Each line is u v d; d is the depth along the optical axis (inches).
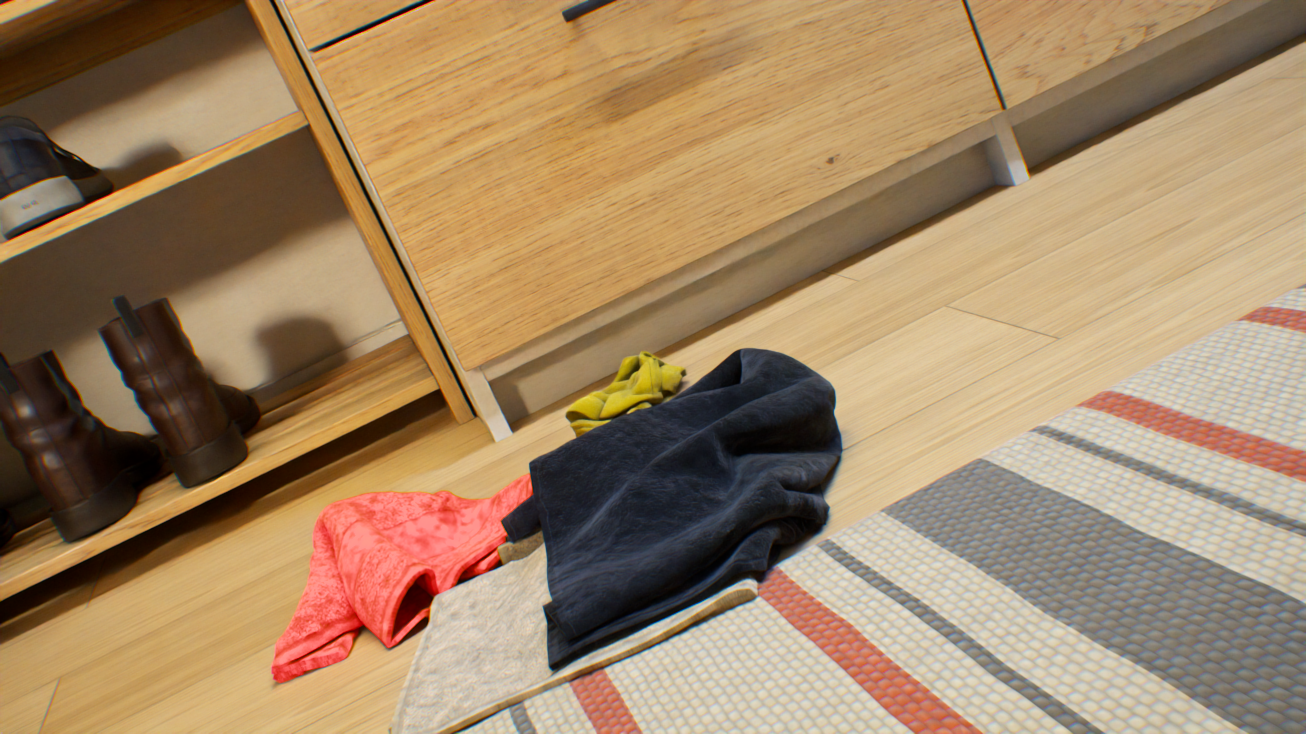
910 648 29.39
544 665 35.34
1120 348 39.90
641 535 37.44
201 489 59.97
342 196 67.71
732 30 55.96
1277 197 46.00
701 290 59.78
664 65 55.55
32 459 59.26
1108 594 28.21
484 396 56.65
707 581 35.12
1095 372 39.08
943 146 59.62
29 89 67.99
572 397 58.63
